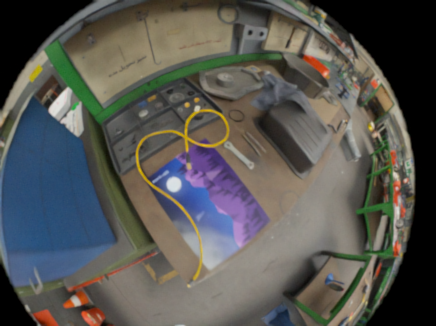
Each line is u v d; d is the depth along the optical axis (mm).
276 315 942
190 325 960
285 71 448
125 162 390
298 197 370
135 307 996
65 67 128
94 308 889
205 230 353
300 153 336
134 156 394
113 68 251
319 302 759
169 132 410
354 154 1172
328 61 694
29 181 83
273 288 1051
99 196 301
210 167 389
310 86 399
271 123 365
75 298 724
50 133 160
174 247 344
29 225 63
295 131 332
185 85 444
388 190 842
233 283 1084
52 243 95
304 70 477
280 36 337
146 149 397
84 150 321
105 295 1003
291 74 426
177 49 313
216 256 338
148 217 360
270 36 340
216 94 420
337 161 1362
